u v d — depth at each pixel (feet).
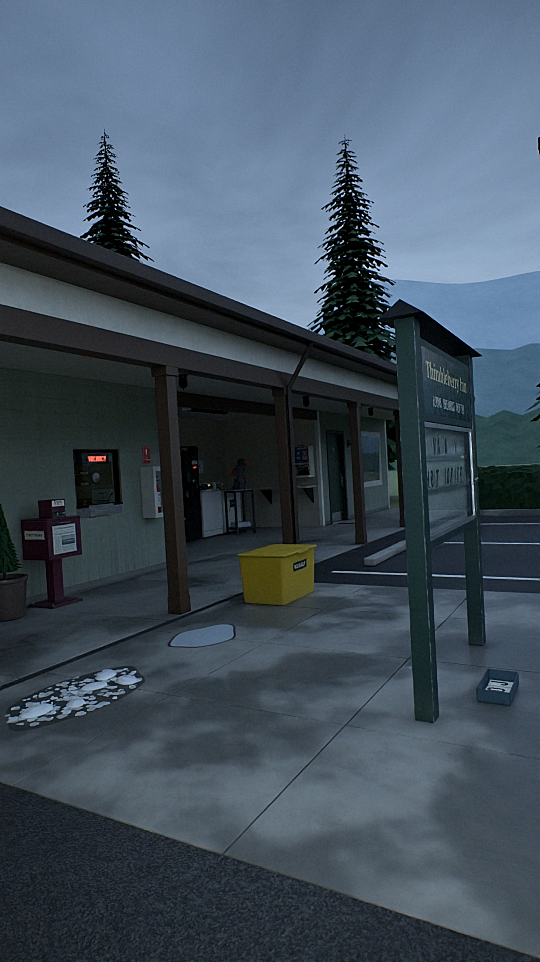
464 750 8.727
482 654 12.923
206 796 7.886
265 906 5.867
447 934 5.392
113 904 6.014
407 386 9.606
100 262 13.737
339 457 45.851
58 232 12.684
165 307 17.347
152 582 23.956
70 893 6.211
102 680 12.617
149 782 8.330
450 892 5.885
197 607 19.029
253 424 44.608
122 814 7.577
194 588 22.203
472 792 7.620
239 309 18.908
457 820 7.049
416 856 6.450
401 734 9.360
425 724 9.659
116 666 13.541
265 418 44.074
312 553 20.319
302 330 22.820
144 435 26.262
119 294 15.867
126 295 15.990
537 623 15.045
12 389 20.495
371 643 14.170
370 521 43.966
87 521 23.224
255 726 9.952
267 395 31.942
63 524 20.446
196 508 37.818
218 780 8.277
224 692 11.565
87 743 9.674
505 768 8.159
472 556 13.504
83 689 12.093
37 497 21.242
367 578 22.319
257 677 12.296
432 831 6.868
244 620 17.035
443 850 6.523
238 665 13.123
